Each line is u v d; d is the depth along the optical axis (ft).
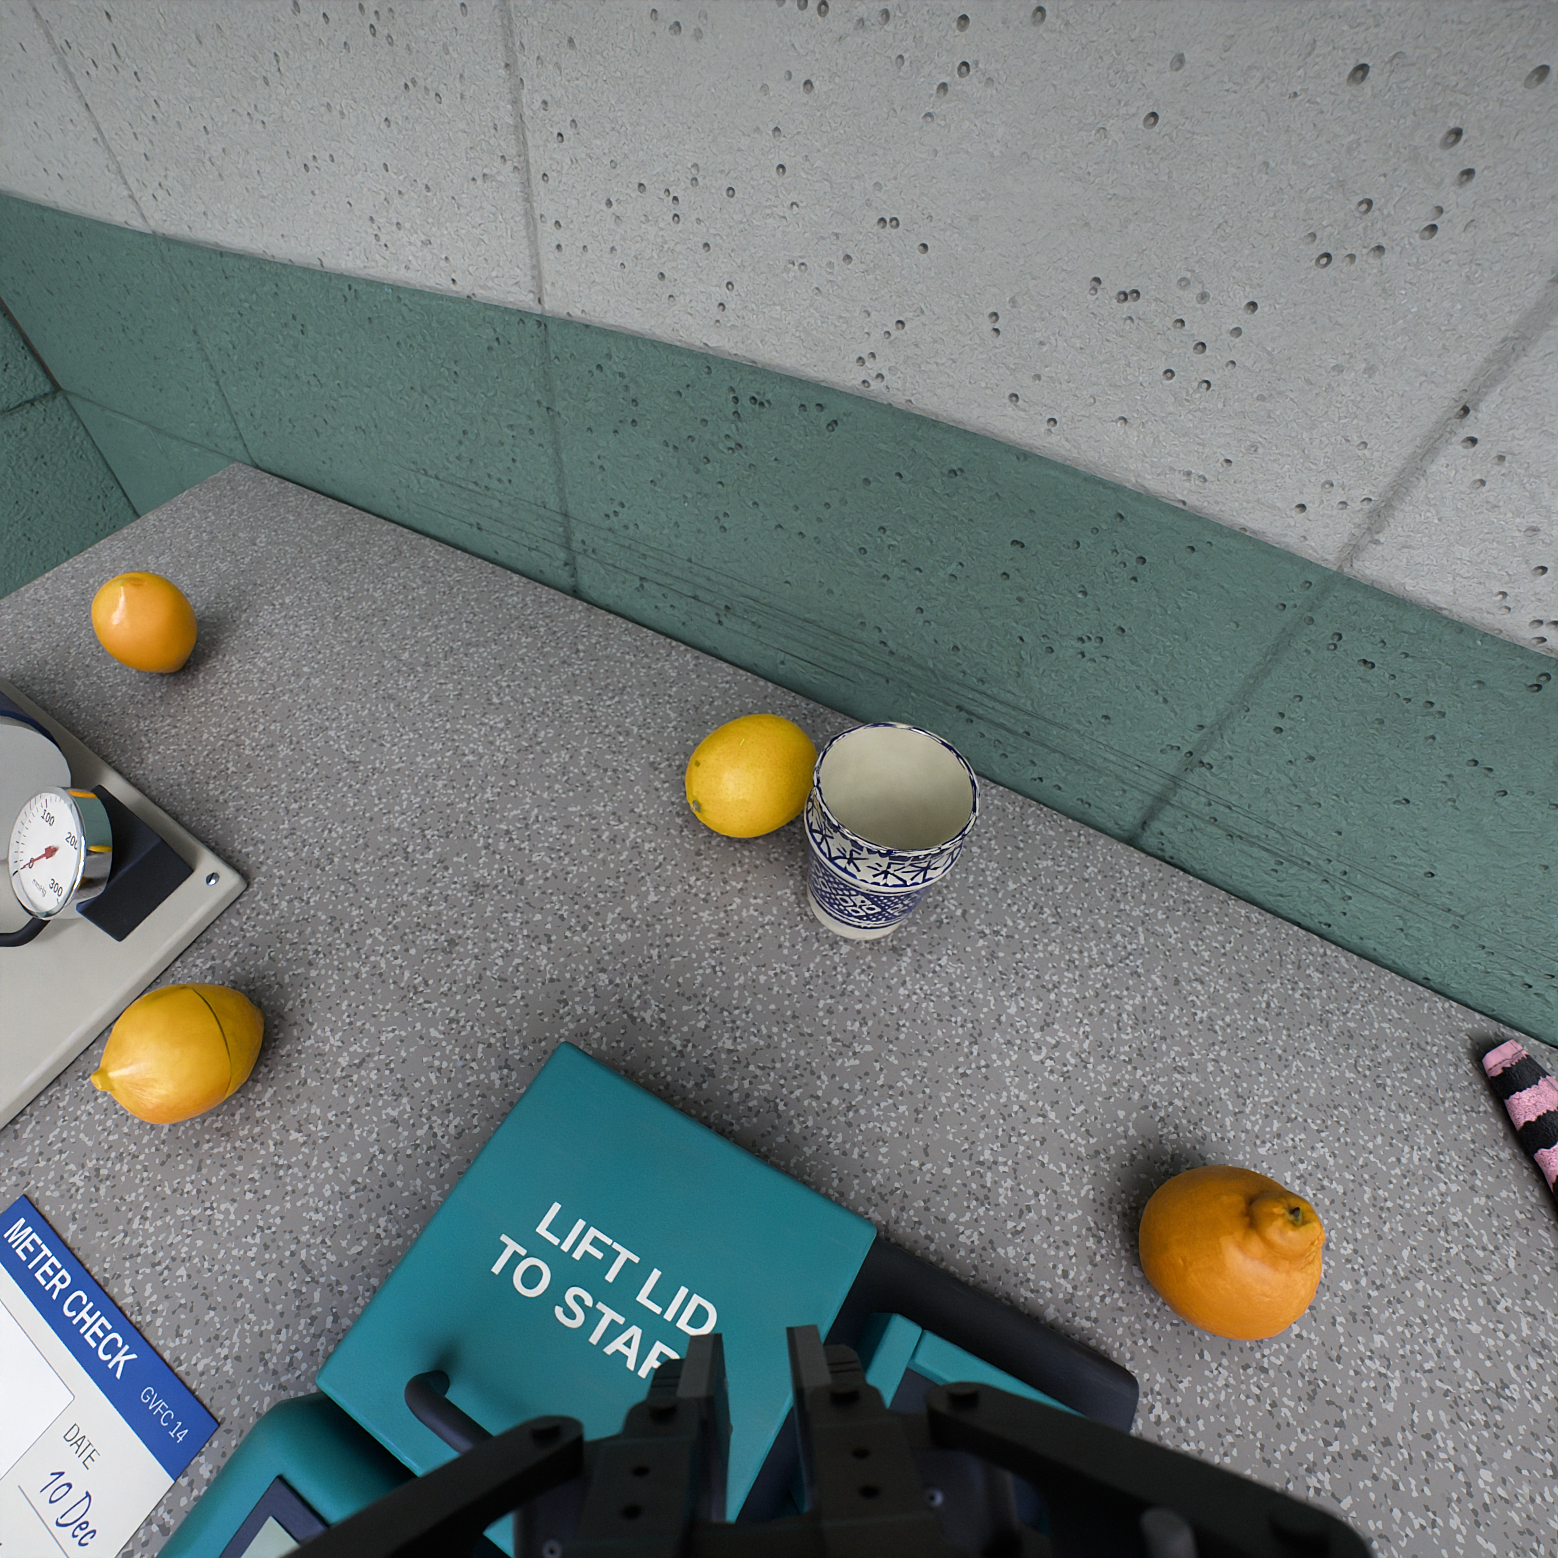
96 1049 1.101
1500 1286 0.984
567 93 1.009
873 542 1.349
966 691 1.482
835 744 1.146
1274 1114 1.139
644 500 1.558
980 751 1.574
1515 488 0.782
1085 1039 1.216
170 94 1.373
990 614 1.328
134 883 1.153
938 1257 1.008
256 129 1.329
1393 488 0.857
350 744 1.521
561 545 1.803
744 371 1.235
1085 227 0.835
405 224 1.328
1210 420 0.917
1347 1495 0.837
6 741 1.148
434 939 1.271
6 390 2.545
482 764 1.505
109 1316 0.882
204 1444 0.812
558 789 1.477
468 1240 0.797
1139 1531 0.241
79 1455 0.797
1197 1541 0.225
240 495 2.092
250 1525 0.611
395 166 1.243
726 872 1.384
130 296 1.970
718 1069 1.166
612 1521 0.237
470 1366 0.719
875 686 1.602
